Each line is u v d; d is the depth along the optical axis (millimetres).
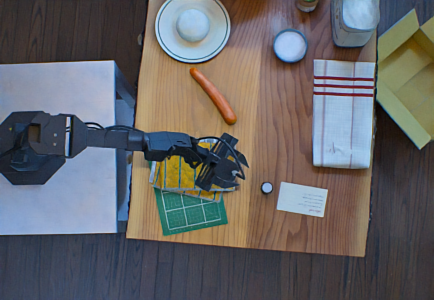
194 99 2399
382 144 3317
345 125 2382
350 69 2391
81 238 3297
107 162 2386
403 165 3310
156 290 3279
